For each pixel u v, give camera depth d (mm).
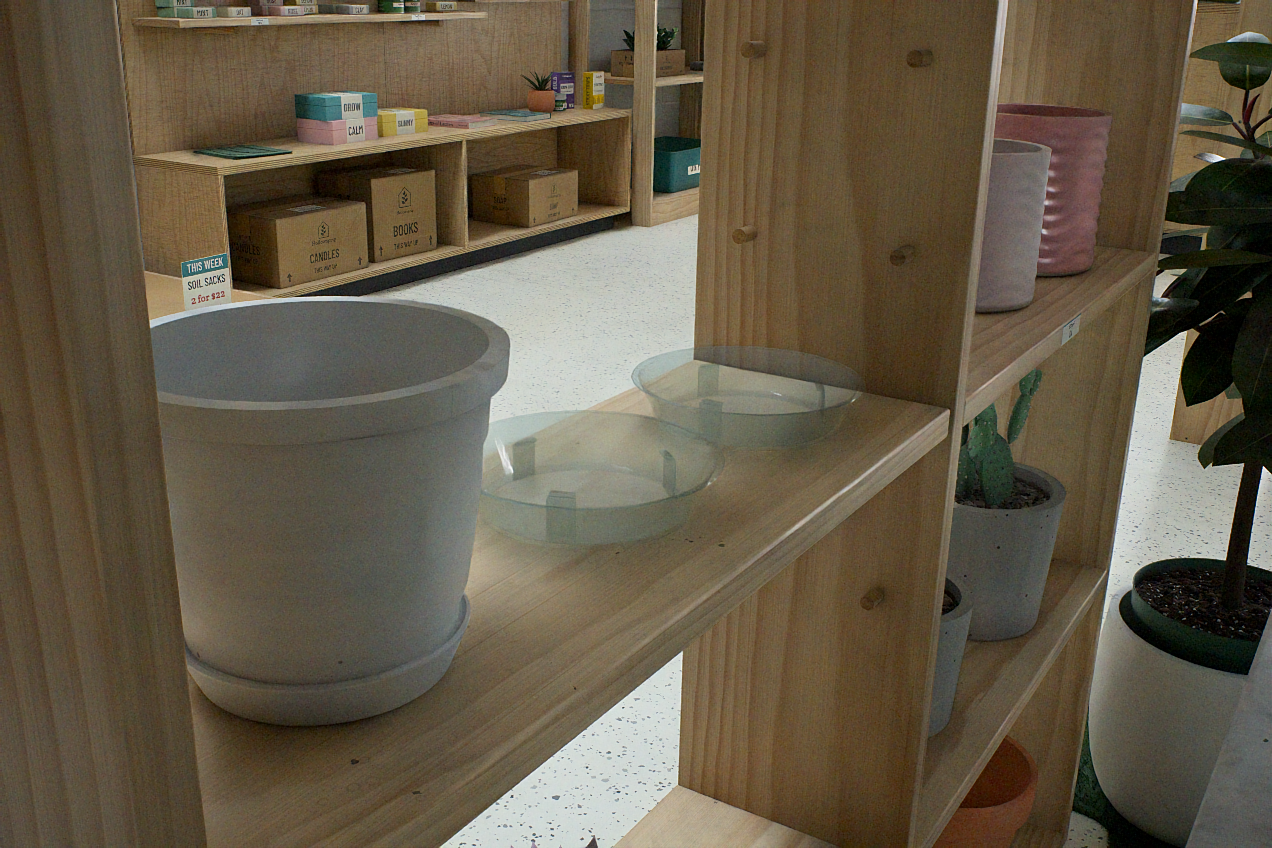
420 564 434
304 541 408
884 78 762
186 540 416
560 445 718
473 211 4694
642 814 1547
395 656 446
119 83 261
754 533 610
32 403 279
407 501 419
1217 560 1560
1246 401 1304
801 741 927
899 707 874
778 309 842
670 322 3731
